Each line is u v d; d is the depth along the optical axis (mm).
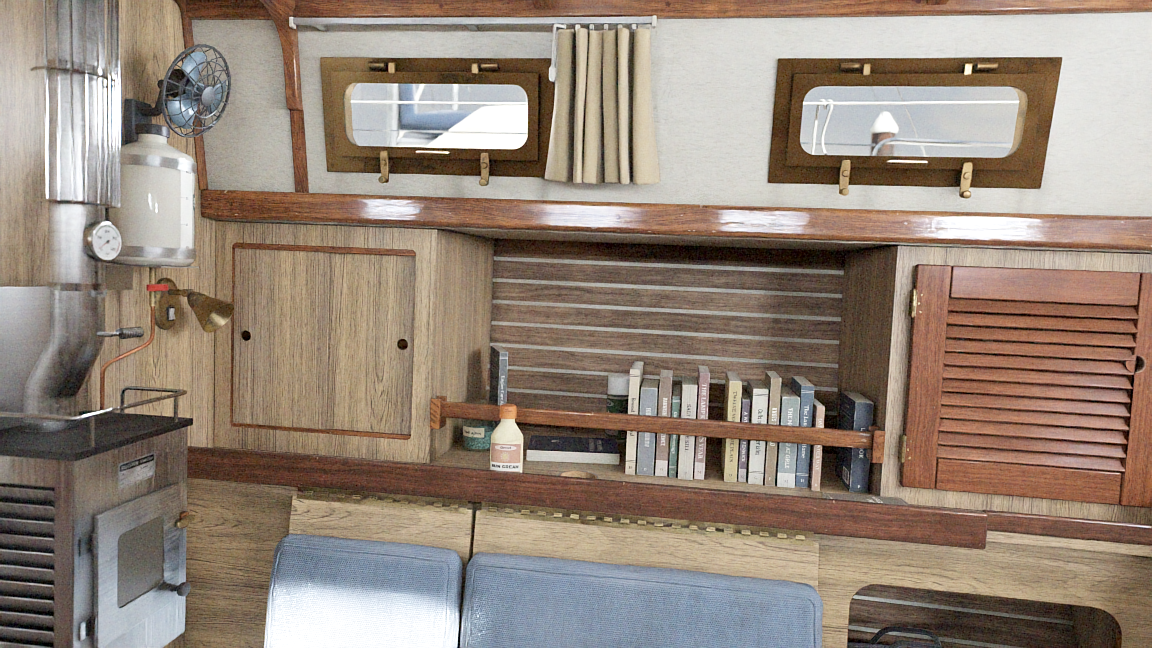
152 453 1150
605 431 1856
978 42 1303
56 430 1112
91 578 1045
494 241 2025
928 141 3366
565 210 1455
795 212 1392
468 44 1434
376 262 1585
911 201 1376
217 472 1500
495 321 2045
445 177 1498
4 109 1114
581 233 1490
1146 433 1359
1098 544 1284
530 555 1393
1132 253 1359
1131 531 1277
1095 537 1286
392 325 1589
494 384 1823
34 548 1054
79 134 1073
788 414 1511
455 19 1376
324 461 1465
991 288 1381
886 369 1447
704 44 1370
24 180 1152
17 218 1144
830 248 1752
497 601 1322
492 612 1321
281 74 1502
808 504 1334
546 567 1329
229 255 1616
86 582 1036
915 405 1413
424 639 1331
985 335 1389
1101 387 1428
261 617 1559
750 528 1344
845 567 1379
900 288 1418
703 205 1420
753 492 1357
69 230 1076
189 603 1582
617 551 1372
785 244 1640
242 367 1635
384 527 1436
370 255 1586
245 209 1552
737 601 1263
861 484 1505
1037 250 1381
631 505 1381
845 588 1381
